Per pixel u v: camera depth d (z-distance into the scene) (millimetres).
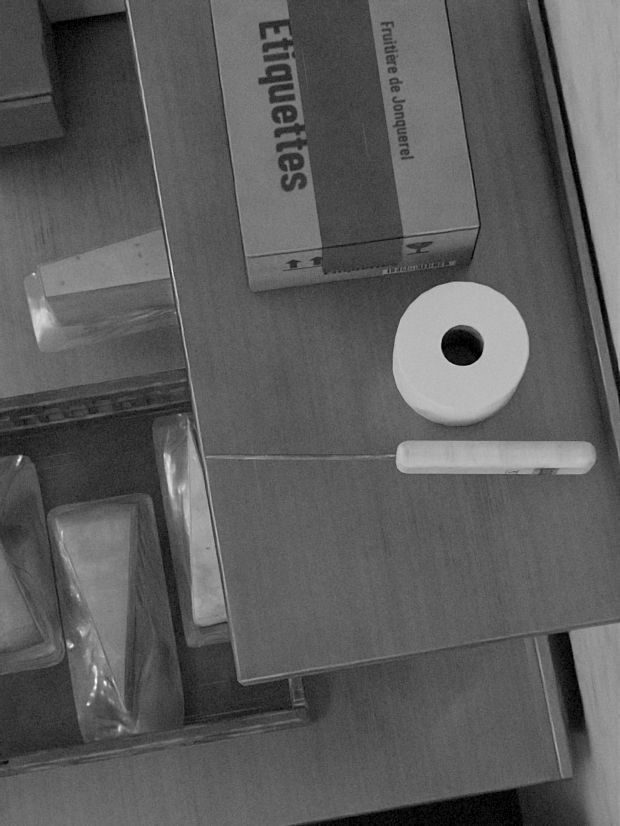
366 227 1341
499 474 1405
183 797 1902
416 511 1401
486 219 1435
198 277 1429
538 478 1404
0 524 1931
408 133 1352
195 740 1809
